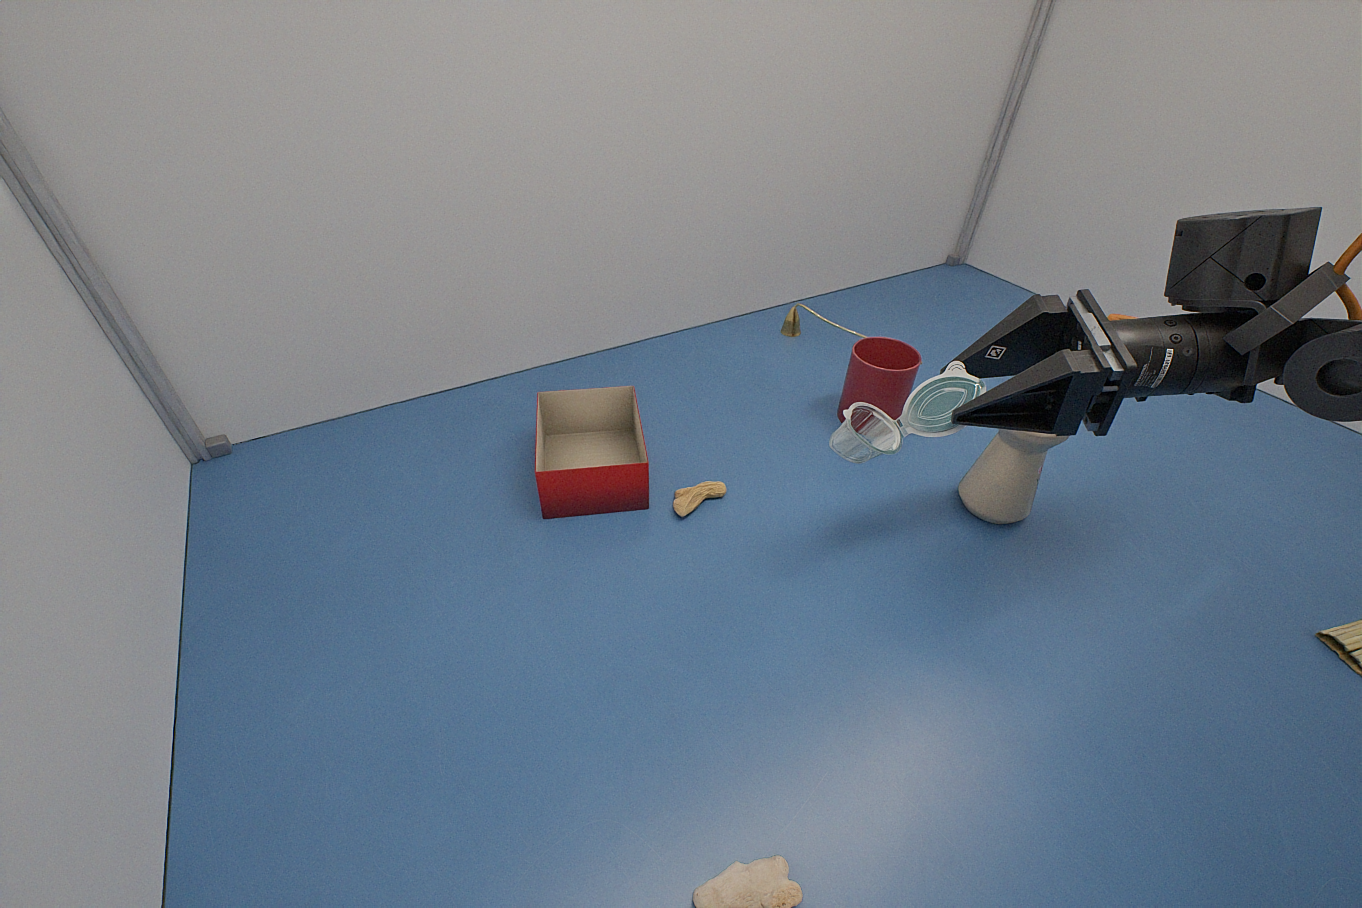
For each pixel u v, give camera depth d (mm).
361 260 658
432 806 410
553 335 834
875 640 520
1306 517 654
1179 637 531
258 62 527
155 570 502
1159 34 831
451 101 616
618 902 371
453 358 778
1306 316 788
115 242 547
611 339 887
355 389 736
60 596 370
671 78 716
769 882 366
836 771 434
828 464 701
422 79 594
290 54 535
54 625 355
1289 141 753
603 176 742
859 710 471
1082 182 969
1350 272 742
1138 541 619
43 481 393
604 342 884
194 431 653
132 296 575
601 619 529
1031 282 1090
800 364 875
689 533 611
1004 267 1126
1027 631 531
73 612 377
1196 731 465
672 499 649
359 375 729
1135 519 644
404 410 761
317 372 702
